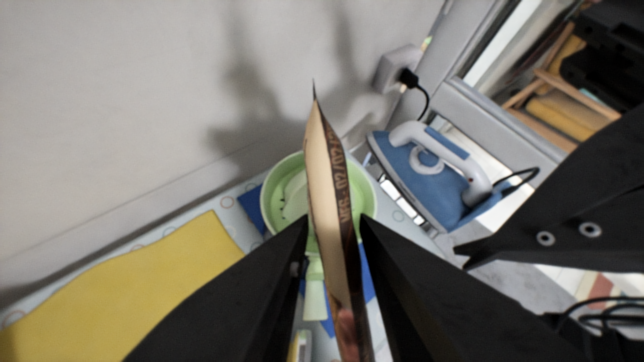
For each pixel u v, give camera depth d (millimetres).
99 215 358
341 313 87
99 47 218
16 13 176
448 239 642
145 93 272
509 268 625
